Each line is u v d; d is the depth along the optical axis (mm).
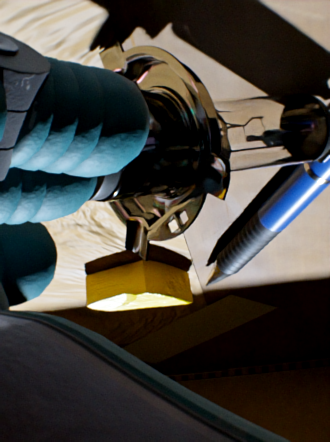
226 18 211
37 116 93
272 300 358
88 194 124
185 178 204
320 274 338
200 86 197
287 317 374
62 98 95
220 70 229
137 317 366
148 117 104
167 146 198
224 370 429
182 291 323
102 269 326
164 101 202
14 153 95
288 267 332
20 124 93
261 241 291
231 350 405
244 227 295
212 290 347
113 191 197
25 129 93
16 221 121
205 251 318
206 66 227
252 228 289
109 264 322
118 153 101
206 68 228
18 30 211
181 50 221
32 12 206
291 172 271
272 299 357
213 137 195
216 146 196
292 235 310
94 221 294
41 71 91
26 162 98
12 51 91
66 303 351
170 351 401
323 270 335
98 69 101
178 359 413
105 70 102
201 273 333
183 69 195
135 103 102
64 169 100
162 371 427
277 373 421
